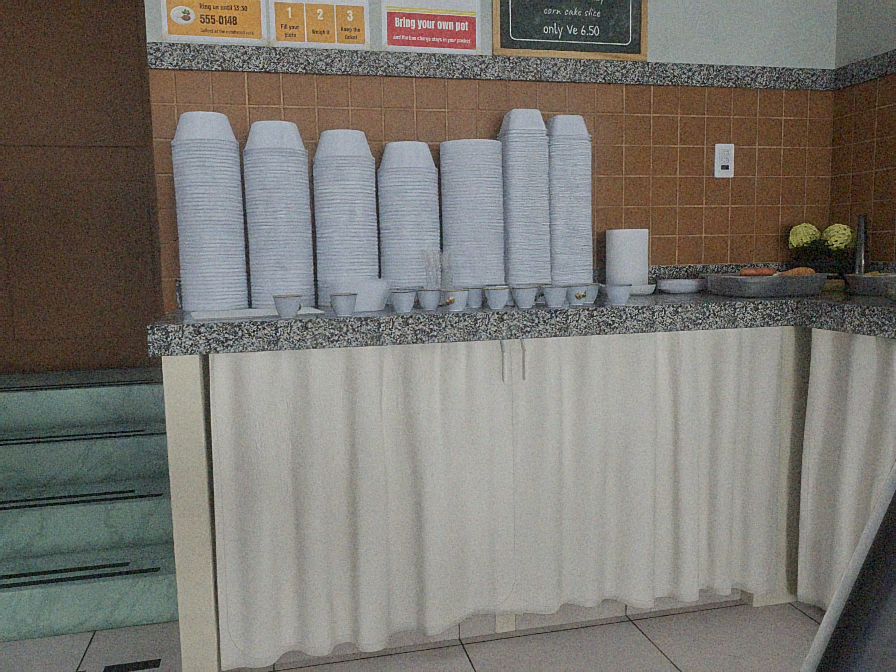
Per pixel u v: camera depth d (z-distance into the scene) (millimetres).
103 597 2232
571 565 2136
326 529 1937
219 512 1882
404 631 2110
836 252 2629
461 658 2047
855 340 1964
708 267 2703
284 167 2168
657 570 2217
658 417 2158
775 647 2070
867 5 2599
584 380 2065
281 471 1919
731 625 2195
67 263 3341
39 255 3312
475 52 2451
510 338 1950
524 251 2381
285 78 2322
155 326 1748
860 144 2650
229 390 1880
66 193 3309
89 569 2317
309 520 1914
